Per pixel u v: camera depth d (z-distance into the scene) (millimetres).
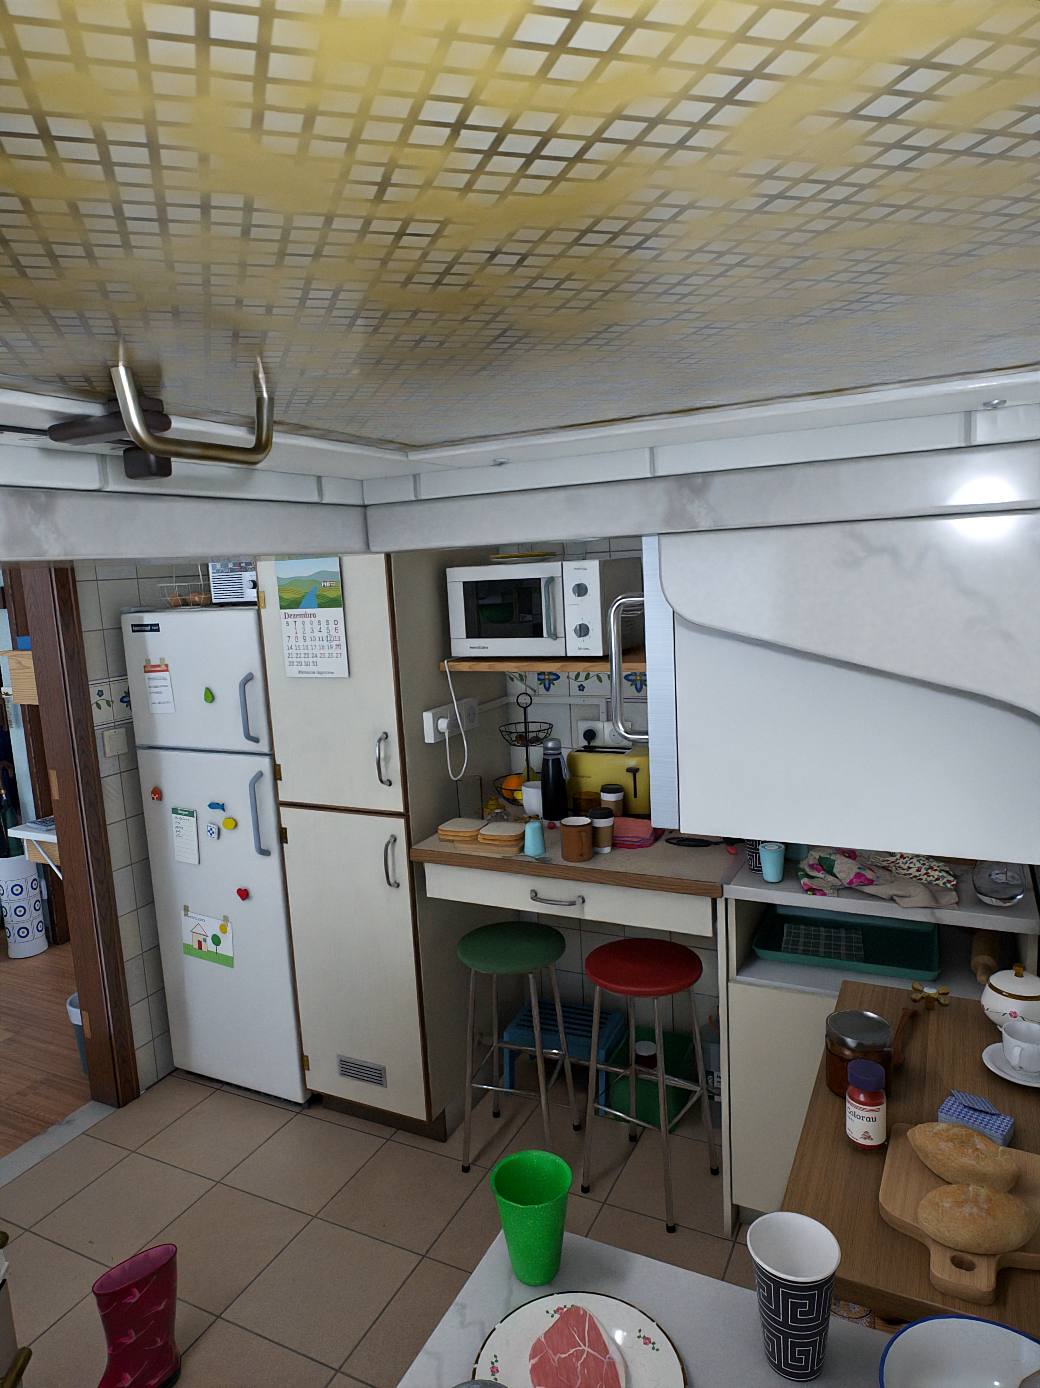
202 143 126
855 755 516
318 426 371
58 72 107
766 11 103
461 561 2562
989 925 1730
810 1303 759
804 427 424
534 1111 2659
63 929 4109
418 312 215
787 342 268
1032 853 482
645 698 2632
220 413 327
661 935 2728
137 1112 2764
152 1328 1768
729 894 1960
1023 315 251
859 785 517
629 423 409
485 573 2374
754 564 461
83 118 118
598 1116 2618
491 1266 929
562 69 113
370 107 119
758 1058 2011
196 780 2665
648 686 568
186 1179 2441
